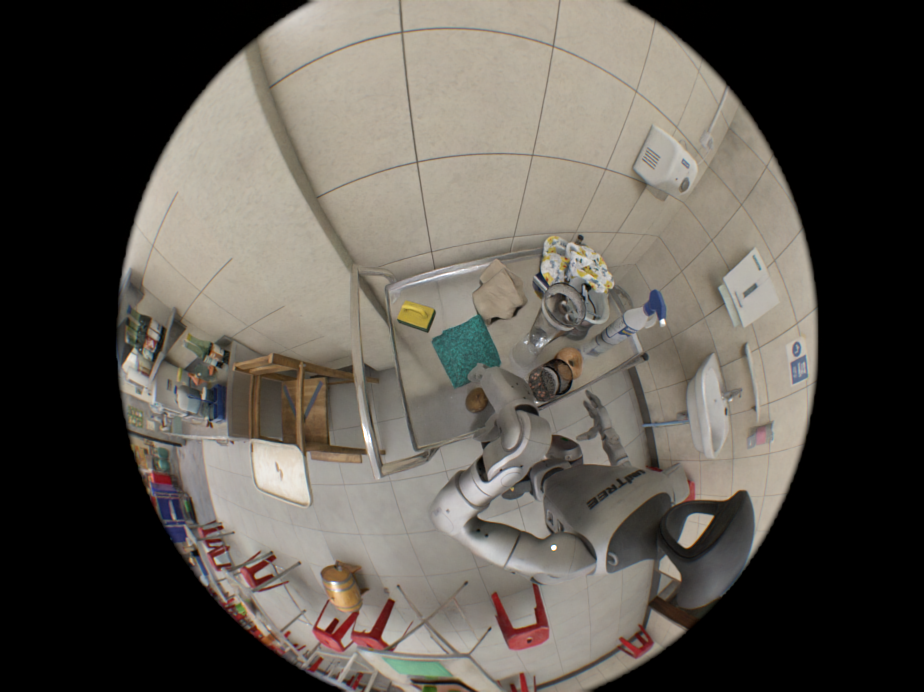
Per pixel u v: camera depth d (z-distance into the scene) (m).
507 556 0.171
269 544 0.617
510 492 0.512
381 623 0.393
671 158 0.224
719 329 0.488
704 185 0.317
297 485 0.440
